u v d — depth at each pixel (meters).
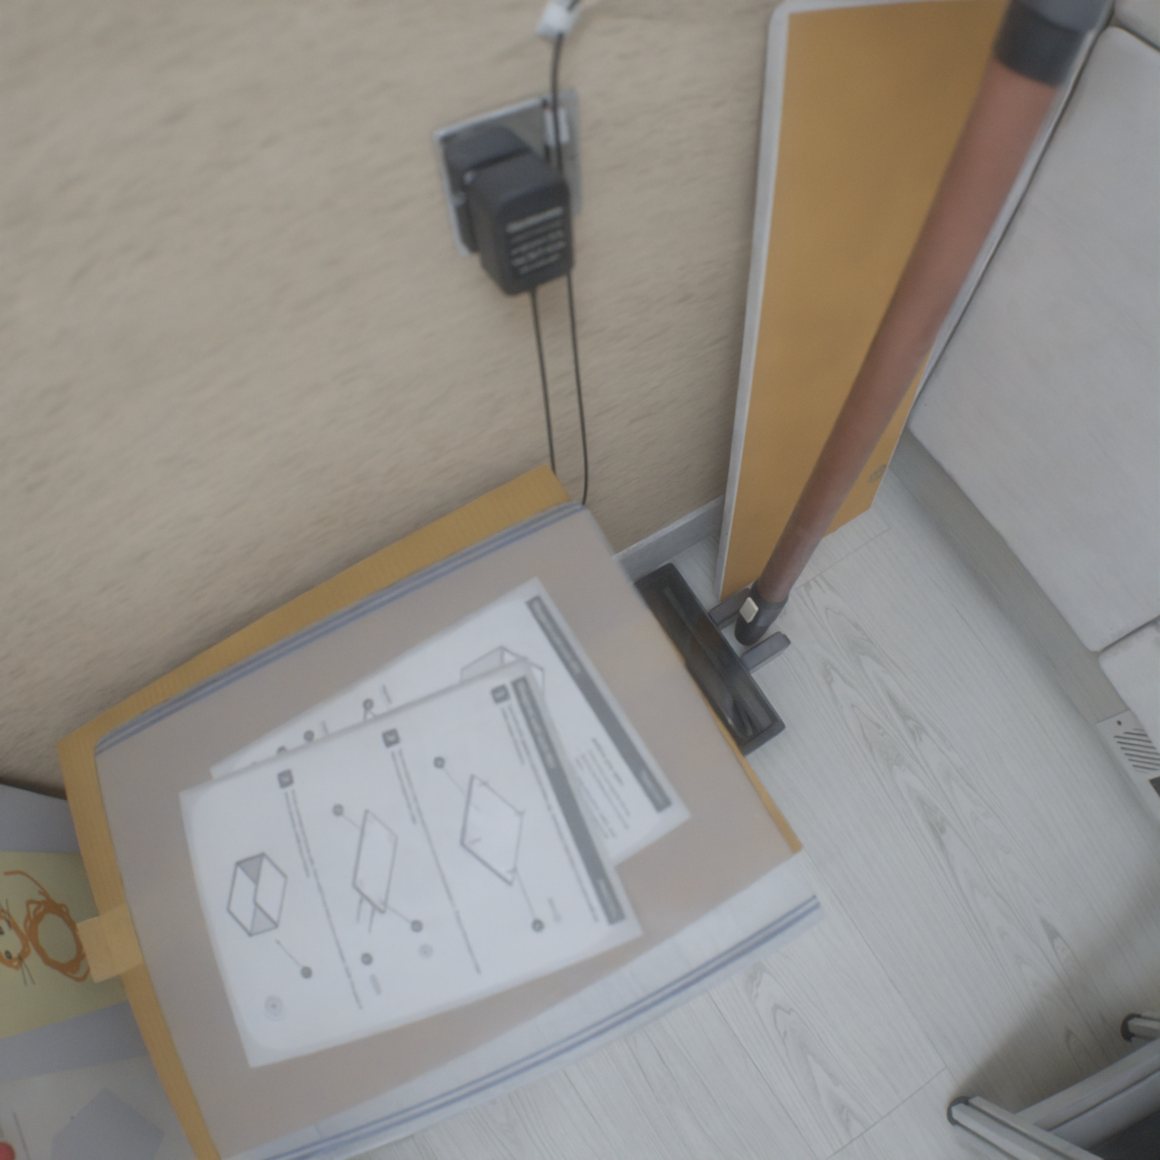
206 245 0.273
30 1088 0.304
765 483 0.720
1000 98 0.235
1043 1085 0.620
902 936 0.722
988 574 0.896
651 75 0.322
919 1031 0.670
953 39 0.361
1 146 0.178
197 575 0.453
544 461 0.594
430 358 0.422
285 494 0.444
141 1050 0.435
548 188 0.311
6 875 0.402
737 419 0.614
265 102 0.234
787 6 0.304
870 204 0.462
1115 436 0.553
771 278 0.474
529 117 0.306
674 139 0.370
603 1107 0.653
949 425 0.772
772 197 0.411
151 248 0.256
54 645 0.410
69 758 0.456
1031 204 0.510
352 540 0.531
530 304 0.430
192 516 0.406
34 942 0.393
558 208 0.324
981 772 0.802
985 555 0.884
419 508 0.548
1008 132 0.245
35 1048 0.331
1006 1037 0.654
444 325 0.405
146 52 0.187
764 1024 0.689
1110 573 0.631
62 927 0.435
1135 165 0.396
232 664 0.489
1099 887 0.722
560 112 0.309
